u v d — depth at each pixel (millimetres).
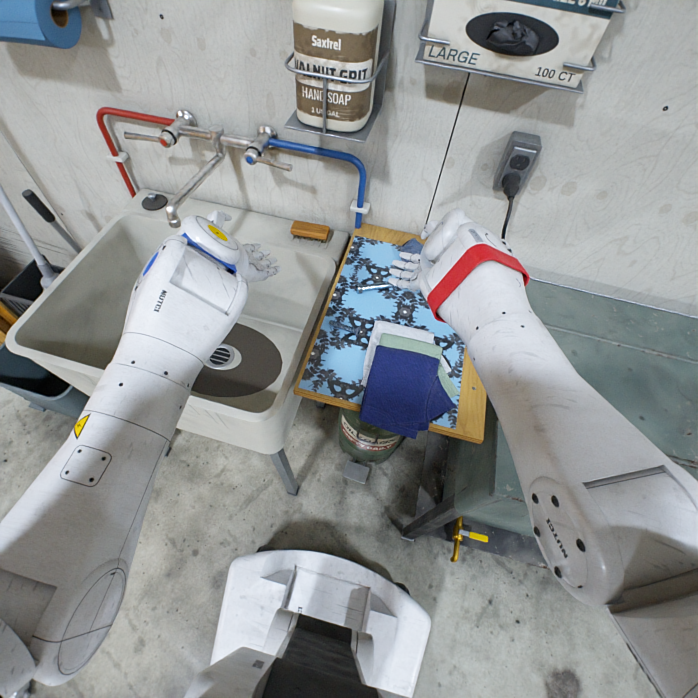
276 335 1189
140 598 1233
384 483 1490
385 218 946
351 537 1376
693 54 549
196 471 1469
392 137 776
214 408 714
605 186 744
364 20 522
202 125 862
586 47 523
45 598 250
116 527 292
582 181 748
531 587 1320
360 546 1362
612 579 225
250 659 339
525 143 678
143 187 1067
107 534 283
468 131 728
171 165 978
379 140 789
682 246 800
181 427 992
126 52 768
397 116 740
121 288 1044
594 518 235
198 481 1449
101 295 980
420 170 819
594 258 882
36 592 251
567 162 726
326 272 965
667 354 787
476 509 774
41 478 291
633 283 908
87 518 277
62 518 273
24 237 1126
